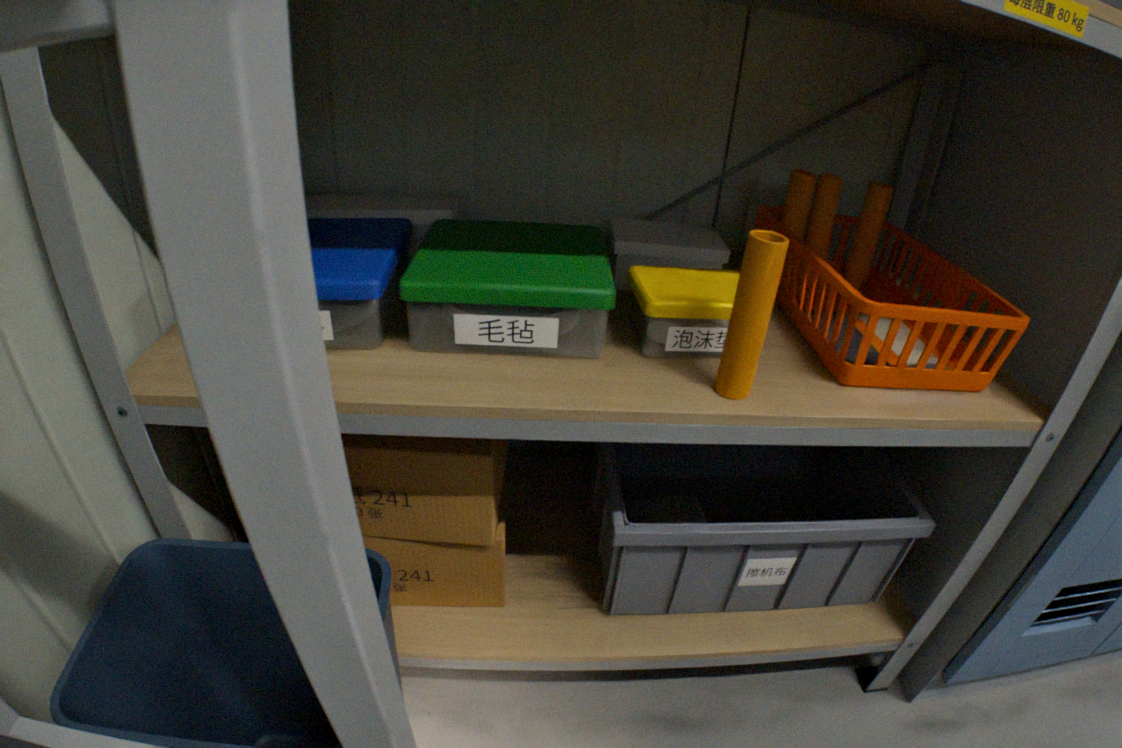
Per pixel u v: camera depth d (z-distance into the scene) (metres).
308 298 0.128
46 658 0.369
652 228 0.677
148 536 0.530
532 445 1.012
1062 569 0.556
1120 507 0.503
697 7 0.643
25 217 0.348
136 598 0.458
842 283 0.497
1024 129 0.572
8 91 0.290
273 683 0.599
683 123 0.725
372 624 0.192
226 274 0.106
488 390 0.476
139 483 0.485
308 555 0.151
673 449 0.919
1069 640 0.663
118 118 0.441
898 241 0.697
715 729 0.724
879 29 0.630
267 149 0.100
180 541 0.482
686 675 0.795
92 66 0.393
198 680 0.543
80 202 0.408
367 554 0.498
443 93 0.691
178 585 0.506
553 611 0.717
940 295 0.614
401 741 0.233
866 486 0.778
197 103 0.087
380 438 0.571
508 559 0.783
